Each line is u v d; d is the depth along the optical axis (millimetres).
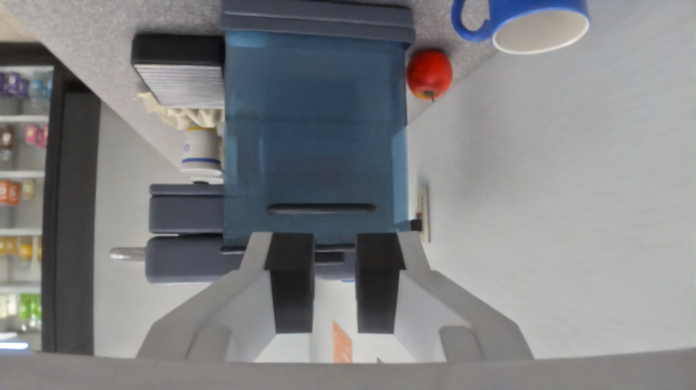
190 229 467
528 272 512
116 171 2798
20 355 51
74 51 529
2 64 2107
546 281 477
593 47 399
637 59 346
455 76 657
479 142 632
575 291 429
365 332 91
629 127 359
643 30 337
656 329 327
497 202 583
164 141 1041
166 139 1021
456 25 366
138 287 2752
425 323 79
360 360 1395
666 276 320
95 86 658
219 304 72
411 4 451
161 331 65
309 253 88
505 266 563
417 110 830
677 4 300
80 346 2397
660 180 327
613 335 375
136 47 487
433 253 802
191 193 471
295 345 2899
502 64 566
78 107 2402
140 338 2721
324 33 428
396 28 443
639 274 348
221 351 62
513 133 544
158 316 2756
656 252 331
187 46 498
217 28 494
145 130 934
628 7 351
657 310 327
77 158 2407
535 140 499
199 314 69
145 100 696
